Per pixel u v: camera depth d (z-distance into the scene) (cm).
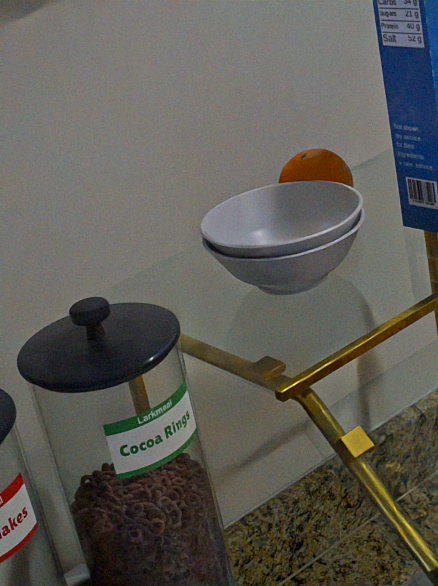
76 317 88.5
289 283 102.1
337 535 149.6
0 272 113.9
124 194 120.9
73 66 113.8
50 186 115.2
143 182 122.0
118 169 119.7
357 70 137.5
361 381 150.3
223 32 124.1
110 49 115.9
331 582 143.3
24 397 118.9
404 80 105.5
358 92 138.4
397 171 111.1
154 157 122.2
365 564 145.1
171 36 120.1
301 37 131.0
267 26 127.6
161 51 119.7
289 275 101.0
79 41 113.5
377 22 105.0
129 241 122.6
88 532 93.9
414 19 101.6
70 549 127.0
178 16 120.0
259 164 131.3
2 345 115.9
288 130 132.9
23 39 109.8
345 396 149.1
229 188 129.4
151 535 91.8
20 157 112.4
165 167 123.3
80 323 88.6
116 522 93.7
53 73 112.6
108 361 86.7
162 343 87.9
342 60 135.6
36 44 110.7
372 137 141.5
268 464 143.1
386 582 141.3
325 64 134.1
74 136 115.6
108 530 92.3
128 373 85.4
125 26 116.4
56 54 112.3
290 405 143.2
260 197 111.4
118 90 117.6
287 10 128.8
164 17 119.0
